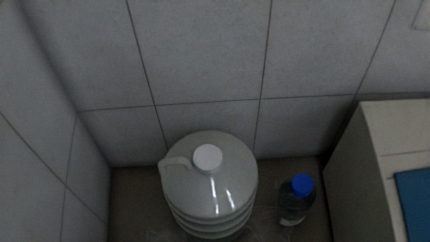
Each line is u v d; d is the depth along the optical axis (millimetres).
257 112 879
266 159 1100
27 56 576
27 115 574
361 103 718
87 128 903
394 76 769
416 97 848
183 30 635
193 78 756
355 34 651
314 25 632
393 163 637
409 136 668
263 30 643
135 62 701
